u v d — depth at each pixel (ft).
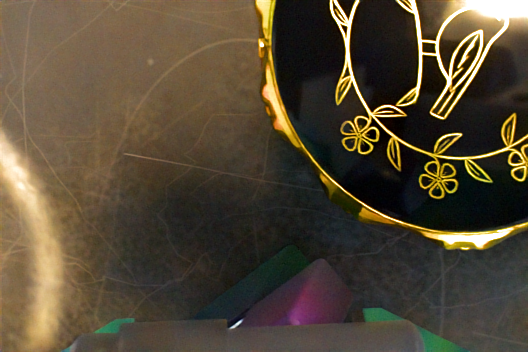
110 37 0.941
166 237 0.972
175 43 0.931
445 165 0.864
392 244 0.935
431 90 0.851
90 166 0.971
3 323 1.023
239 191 0.950
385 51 0.852
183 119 0.945
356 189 0.884
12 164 0.985
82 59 0.950
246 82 0.927
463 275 0.929
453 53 0.842
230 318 0.851
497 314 0.931
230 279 0.970
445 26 0.838
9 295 1.015
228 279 0.970
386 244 0.936
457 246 0.887
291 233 0.949
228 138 0.941
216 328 0.553
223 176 0.949
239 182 0.948
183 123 0.946
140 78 0.944
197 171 0.953
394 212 0.882
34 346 1.022
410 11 0.841
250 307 0.838
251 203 0.950
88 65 0.950
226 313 0.880
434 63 0.846
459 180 0.865
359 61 0.858
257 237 0.956
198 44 0.927
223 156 0.945
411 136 0.863
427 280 0.936
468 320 0.937
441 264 0.930
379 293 0.947
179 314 0.986
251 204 0.950
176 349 0.537
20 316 1.018
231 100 0.933
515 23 0.828
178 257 0.974
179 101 0.942
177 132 0.948
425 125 0.859
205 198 0.957
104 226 0.981
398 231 0.931
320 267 0.801
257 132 0.935
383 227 0.933
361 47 0.855
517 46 0.831
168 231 0.970
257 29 0.915
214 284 0.973
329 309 0.773
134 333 0.551
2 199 0.994
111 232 0.981
